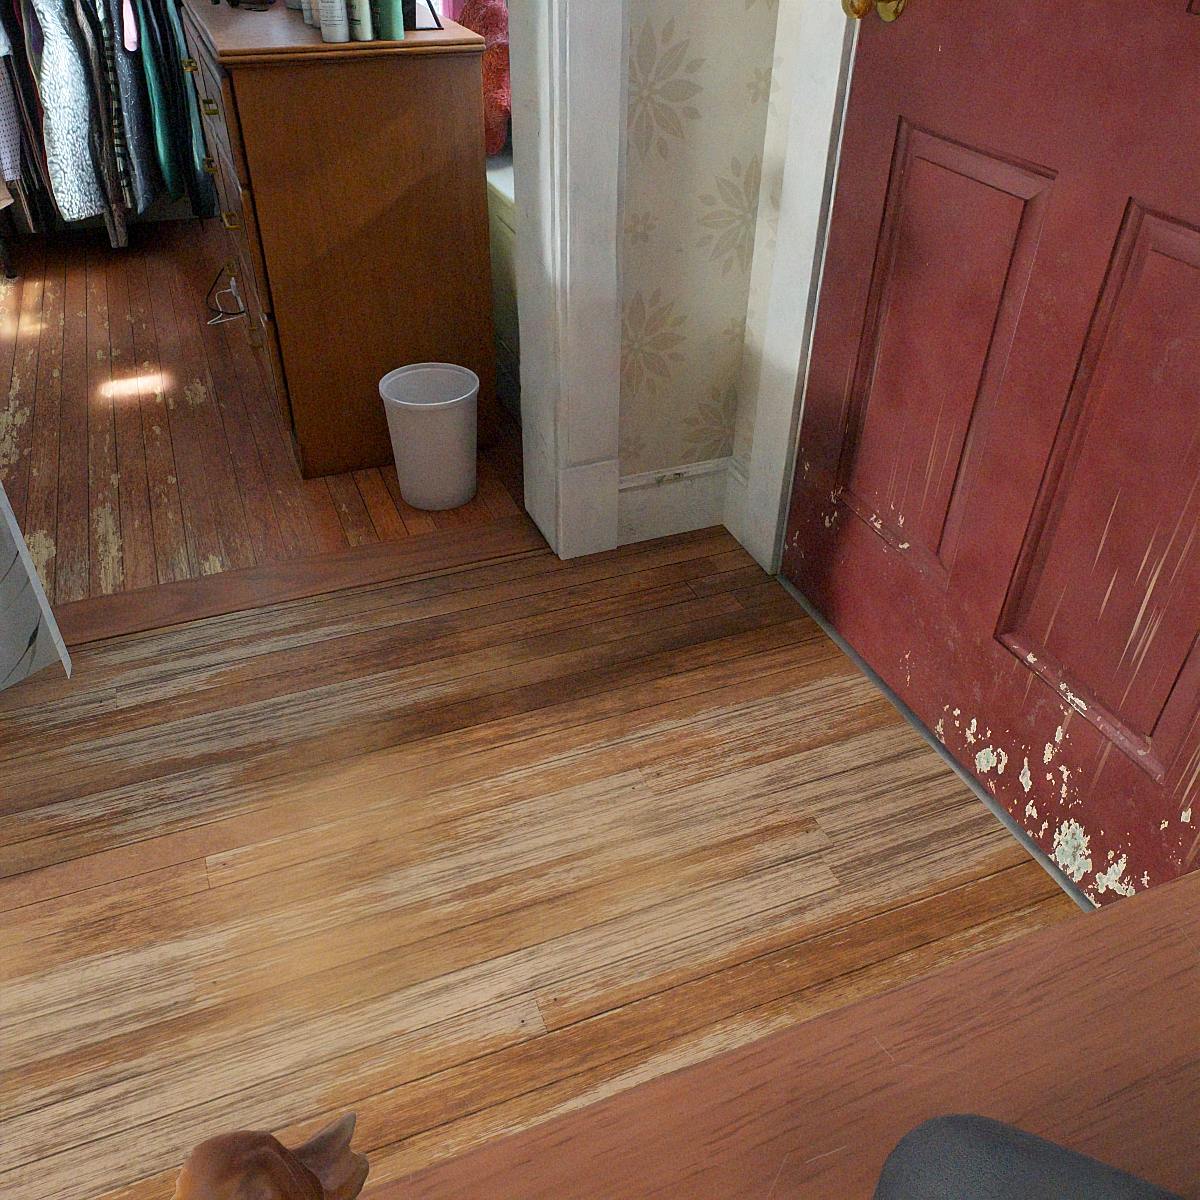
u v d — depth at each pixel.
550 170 1.529
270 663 1.675
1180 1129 0.285
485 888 1.324
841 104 1.422
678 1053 1.148
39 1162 1.046
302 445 2.102
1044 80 1.101
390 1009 1.186
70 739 1.530
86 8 2.791
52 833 1.387
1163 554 1.092
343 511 2.051
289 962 1.234
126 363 2.603
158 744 1.524
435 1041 1.155
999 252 1.218
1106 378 1.119
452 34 1.804
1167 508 1.075
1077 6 1.044
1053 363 1.173
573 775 1.484
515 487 2.134
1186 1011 0.314
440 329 2.072
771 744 1.540
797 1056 0.301
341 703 1.600
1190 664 1.096
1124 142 1.027
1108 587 1.172
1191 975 0.324
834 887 1.332
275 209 1.832
